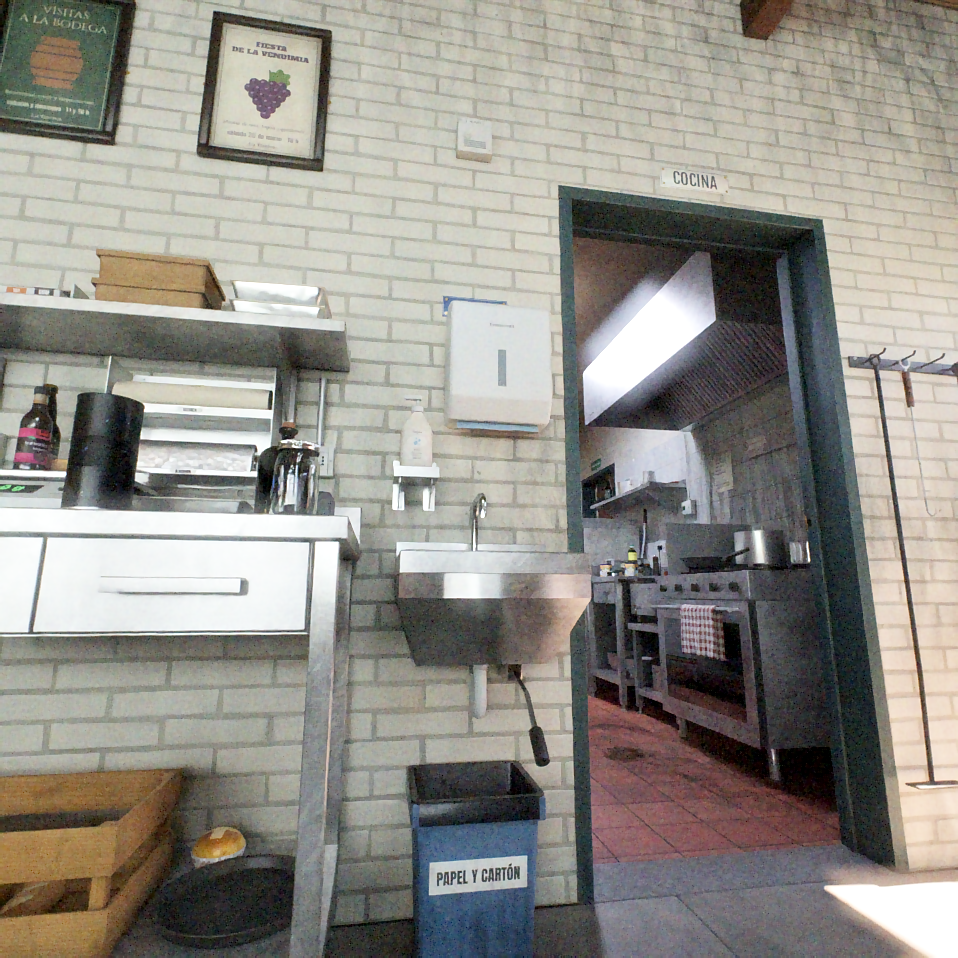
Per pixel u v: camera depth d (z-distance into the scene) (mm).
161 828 1177
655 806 2111
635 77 2020
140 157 1635
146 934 969
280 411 1527
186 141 1671
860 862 1674
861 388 1920
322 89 1758
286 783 1384
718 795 2234
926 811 1661
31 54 1629
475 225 1787
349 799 1404
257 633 925
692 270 2804
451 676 1501
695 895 1488
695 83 2060
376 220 1727
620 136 1955
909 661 1747
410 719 1462
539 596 1222
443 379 1663
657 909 1420
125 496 955
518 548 1586
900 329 2002
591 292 3891
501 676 1465
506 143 1867
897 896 1486
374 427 1601
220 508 1118
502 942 1132
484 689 1361
